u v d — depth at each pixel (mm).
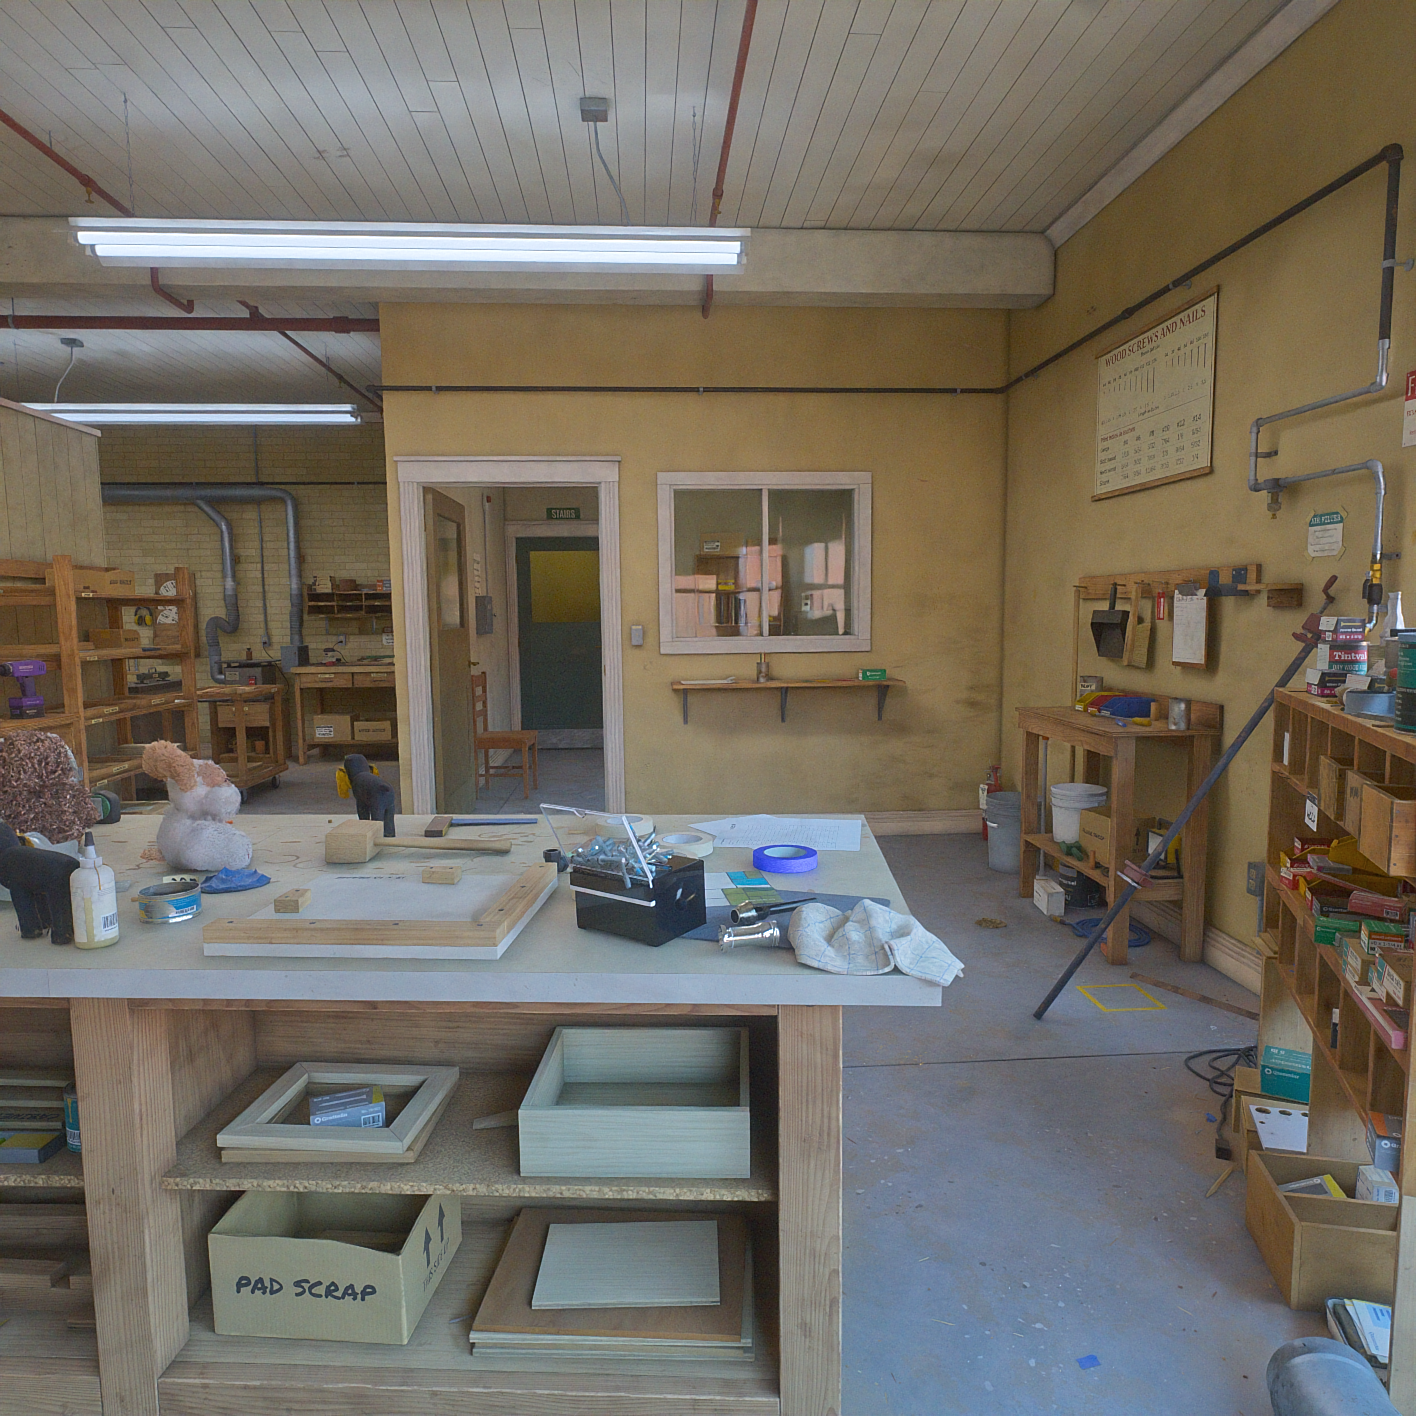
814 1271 1402
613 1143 1471
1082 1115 2558
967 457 5578
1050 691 5048
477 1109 1683
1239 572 3394
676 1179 1469
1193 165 3668
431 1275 1640
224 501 8877
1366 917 2065
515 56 3300
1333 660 2413
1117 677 4331
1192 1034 3033
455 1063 1823
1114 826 3578
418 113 3647
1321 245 2992
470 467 5367
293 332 6448
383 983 1295
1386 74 2721
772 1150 1545
